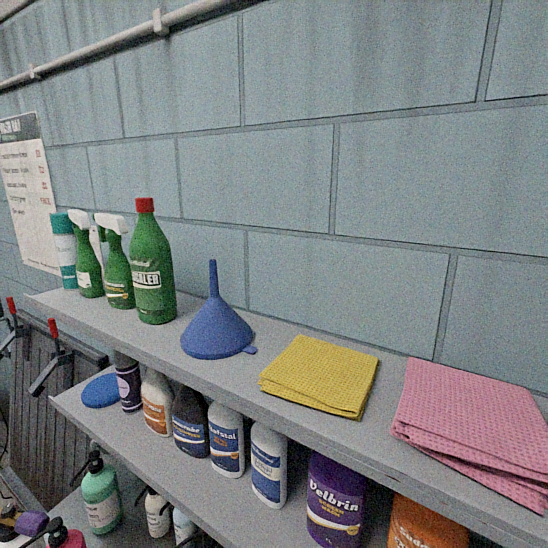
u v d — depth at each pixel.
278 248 0.610
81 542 0.701
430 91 0.416
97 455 0.826
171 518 0.899
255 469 0.579
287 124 0.537
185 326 0.626
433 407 0.366
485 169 0.404
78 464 1.185
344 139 0.492
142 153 0.759
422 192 0.450
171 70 0.647
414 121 0.434
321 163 0.521
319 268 0.572
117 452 0.683
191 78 0.625
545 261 0.394
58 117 0.924
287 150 0.549
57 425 1.267
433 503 0.296
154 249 0.587
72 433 1.195
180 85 0.644
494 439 0.322
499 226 0.411
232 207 0.648
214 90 0.602
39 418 1.354
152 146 0.734
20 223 1.256
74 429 1.186
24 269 1.368
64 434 1.231
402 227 0.477
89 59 0.782
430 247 0.462
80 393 0.880
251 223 0.631
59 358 1.130
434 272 0.468
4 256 1.467
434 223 0.452
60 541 0.665
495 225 0.413
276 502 0.567
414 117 0.433
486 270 0.431
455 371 0.431
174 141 0.692
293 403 0.415
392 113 0.447
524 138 0.377
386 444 0.352
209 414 0.614
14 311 1.323
